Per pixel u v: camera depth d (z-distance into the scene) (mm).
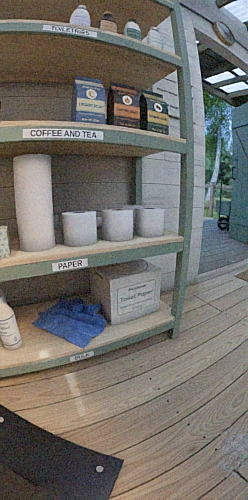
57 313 847
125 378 661
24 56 462
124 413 514
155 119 614
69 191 888
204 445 374
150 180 1060
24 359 577
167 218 1176
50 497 222
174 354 773
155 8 472
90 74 661
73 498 230
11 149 619
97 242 656
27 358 583
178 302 808
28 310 871
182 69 545
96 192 946
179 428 446
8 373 546
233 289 1305
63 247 601
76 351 647
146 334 774
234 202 2671
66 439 412
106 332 745
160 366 713
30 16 458
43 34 342
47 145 636
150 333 784
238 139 2331
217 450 348
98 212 977
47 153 774
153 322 804
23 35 350
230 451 334
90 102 507
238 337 827
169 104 964
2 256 499
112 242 654
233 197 2678
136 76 686
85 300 982
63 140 465
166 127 642
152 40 516
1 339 603
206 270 1666
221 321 967
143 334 767
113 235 660
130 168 991
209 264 1804
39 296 945
